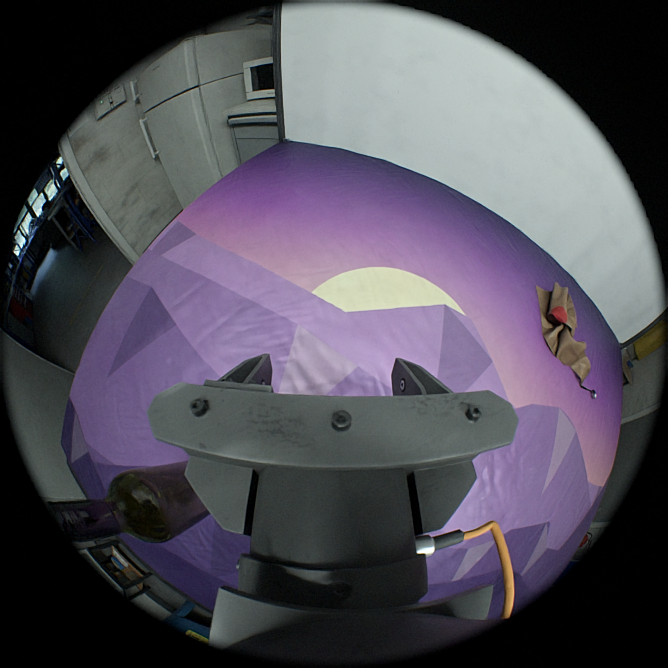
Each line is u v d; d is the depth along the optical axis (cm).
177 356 33.9
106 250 138.8
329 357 35.2
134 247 111.9
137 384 31.4
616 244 22.2
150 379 32.0
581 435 28.5
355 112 46.7
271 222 45.6
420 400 6.0
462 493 6.1
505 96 18.1
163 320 36.3
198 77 34.5
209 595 15.4
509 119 24.4
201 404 5.1
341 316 37.8
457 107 31.0
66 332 104.3
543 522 20.9
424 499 6.1
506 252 47.2
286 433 5.0
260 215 46.6
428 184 55.6
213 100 53.6
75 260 138.4
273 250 42.5
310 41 21.3
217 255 42.0
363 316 37.9
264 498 5.6
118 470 24.1
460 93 26.0
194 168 88.8
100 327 34.9
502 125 27.7
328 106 46.9
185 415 5.0
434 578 19.9
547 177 31.0
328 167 55.8
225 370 33.6
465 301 40.2
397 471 6.4
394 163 59.3
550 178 30.4
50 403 40.3
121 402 29.6
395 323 37.7
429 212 49.7
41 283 129.4
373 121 47.6
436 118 37.7
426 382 11.4
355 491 5.2
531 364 35.8
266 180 52.6
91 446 24.3
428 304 39.4
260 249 42.6
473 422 5.3
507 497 25.8
